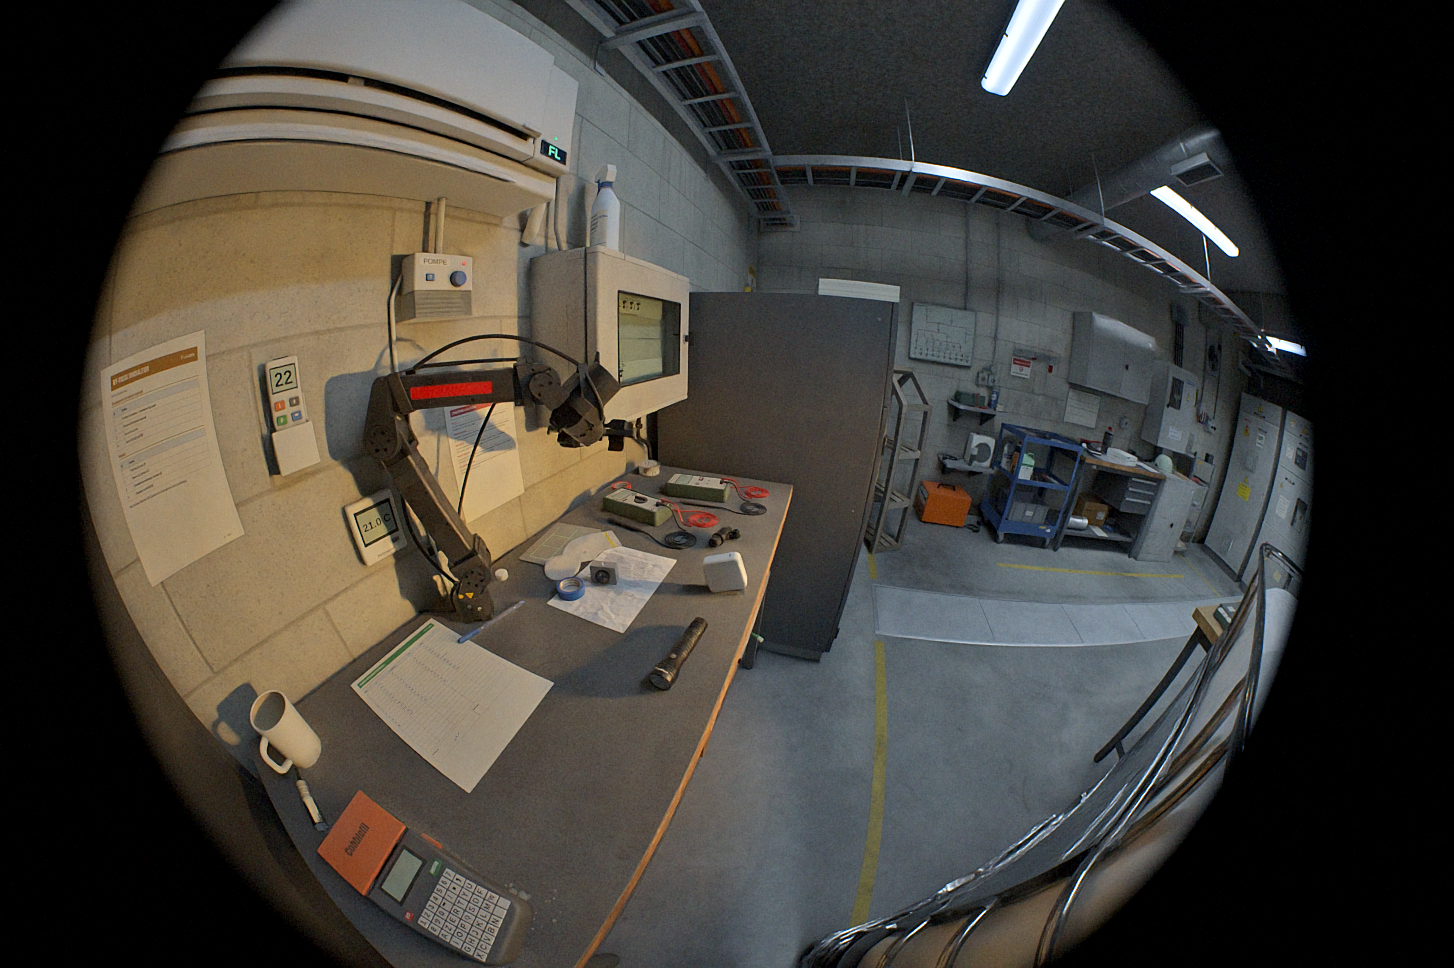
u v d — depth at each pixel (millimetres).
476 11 175
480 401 457
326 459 364
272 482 278
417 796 226
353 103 145
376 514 442
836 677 1352
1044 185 1312
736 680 1373
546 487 883
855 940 283
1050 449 2195
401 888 92
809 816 776
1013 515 2185
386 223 367
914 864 512
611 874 202
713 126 1186
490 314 631
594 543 816
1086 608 1363
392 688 363
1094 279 1637
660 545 828
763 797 864
